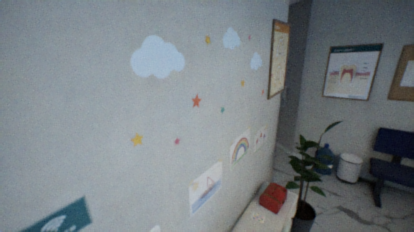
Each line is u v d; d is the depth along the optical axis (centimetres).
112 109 51.7
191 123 80.3
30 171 39.9
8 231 38.8
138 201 64.3
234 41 96.9
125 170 58.2
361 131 256.4
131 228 63.8
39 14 37.0
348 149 272.1
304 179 177.4
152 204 69.9
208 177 98.9
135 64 54.9
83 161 47.9
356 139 262.6
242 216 145.3
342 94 258.2
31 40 36.7
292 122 319.5
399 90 222.3
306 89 286.9
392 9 209.9
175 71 68.0
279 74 165.4
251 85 123.2
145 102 60.0
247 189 151.7
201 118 85.4
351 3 229.3
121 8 49.1
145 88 59.1
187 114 77.3
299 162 178.1
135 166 61.0
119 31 49.7
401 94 222.2
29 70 37.1
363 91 243.0
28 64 36.9
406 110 223.7
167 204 76.6
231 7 89.7
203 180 95.4
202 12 74.1
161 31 60.3
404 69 215.4
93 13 44.2
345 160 254.1
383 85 230.3
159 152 68.4
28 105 37.8
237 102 111.3
